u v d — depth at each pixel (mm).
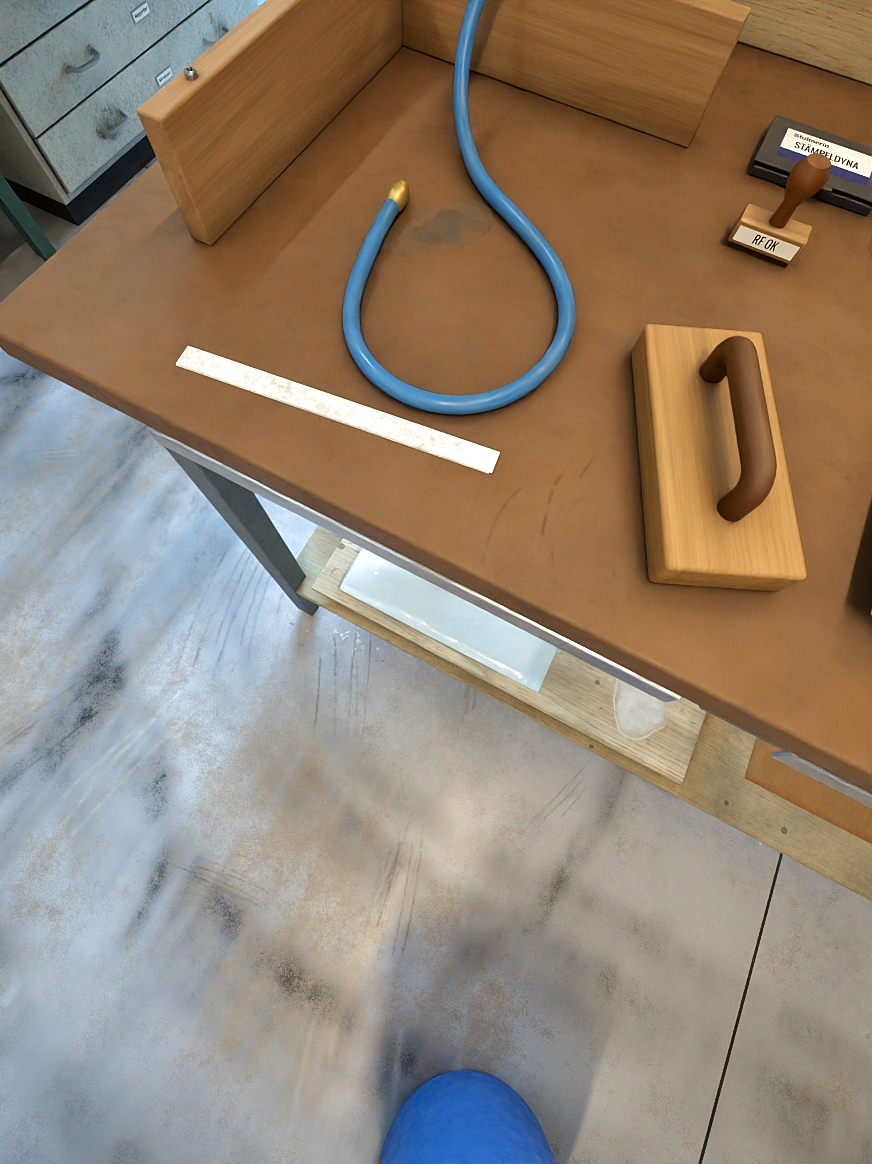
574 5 435
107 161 1560
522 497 353
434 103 493
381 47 493
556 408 379
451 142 474
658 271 428
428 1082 926
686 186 464
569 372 390
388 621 984
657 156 477
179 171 367
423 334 398
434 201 448
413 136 476
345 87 474
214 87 360
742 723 329
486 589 346
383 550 401
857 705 312
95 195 1625
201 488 656
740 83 518
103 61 1430
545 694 947
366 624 1017
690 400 348
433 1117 822
